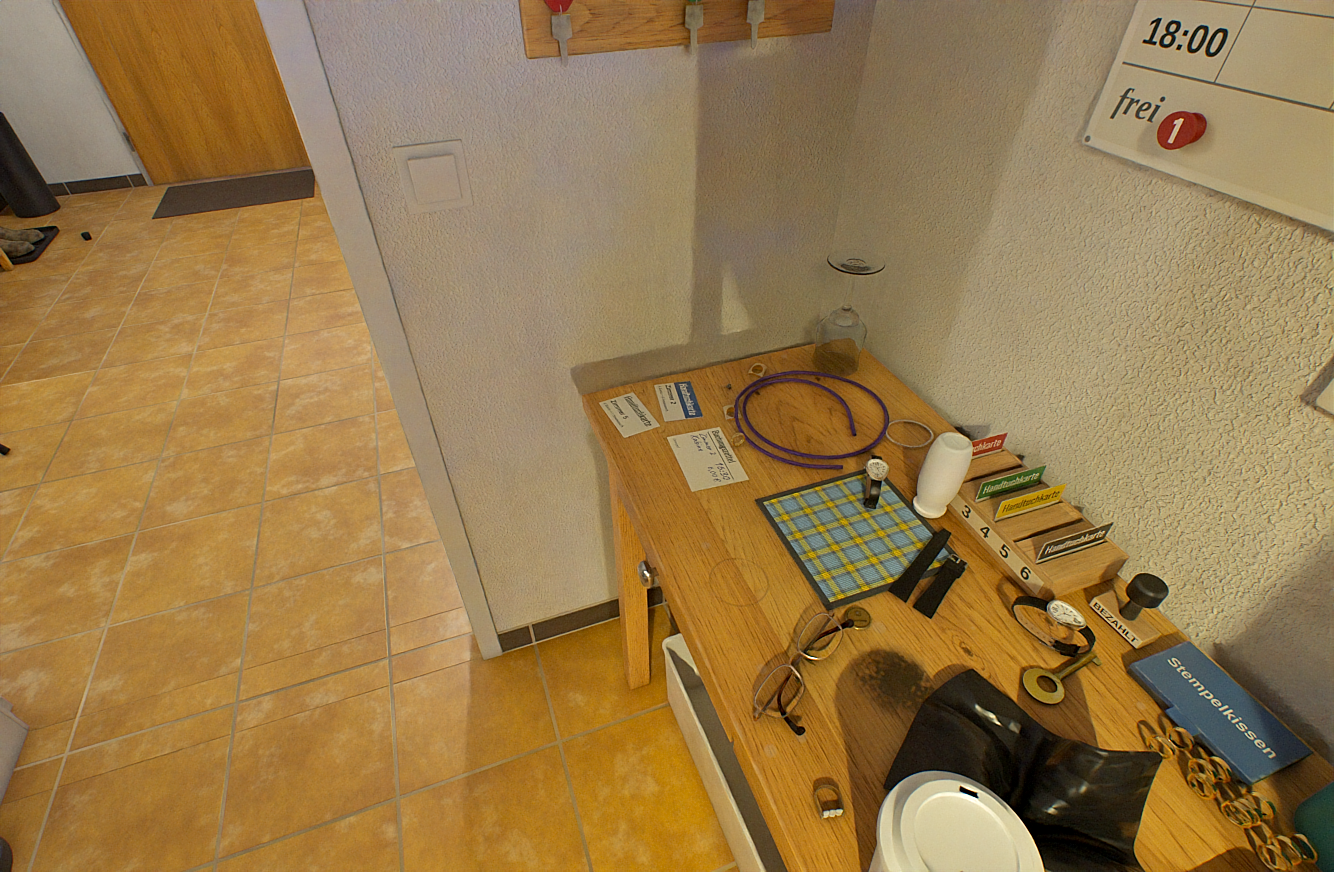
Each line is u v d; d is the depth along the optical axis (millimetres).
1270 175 492
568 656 1461
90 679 1440
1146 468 652
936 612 655
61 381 2313
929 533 729
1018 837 385
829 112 928
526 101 789
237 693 1409
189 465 1965
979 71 728
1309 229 487
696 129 880
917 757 527
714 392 939
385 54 713
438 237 855
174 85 3552
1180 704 563
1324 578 530
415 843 1182
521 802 1231
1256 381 543
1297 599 552
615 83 810
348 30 689
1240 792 523
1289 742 537
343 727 1347
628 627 1240
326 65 702
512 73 765
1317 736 562
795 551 713
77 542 1741
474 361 987
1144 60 556
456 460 1093
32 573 1665
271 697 1400
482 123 788
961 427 888
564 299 973
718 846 1170
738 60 842
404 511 1806
